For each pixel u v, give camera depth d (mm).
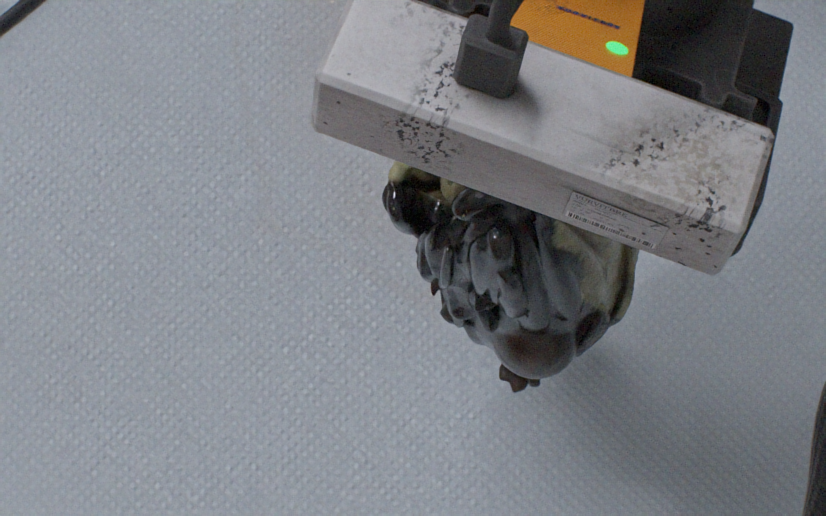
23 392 691
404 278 704
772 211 712
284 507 680
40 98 723
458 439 687
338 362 695
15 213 710
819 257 707
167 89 724
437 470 684
